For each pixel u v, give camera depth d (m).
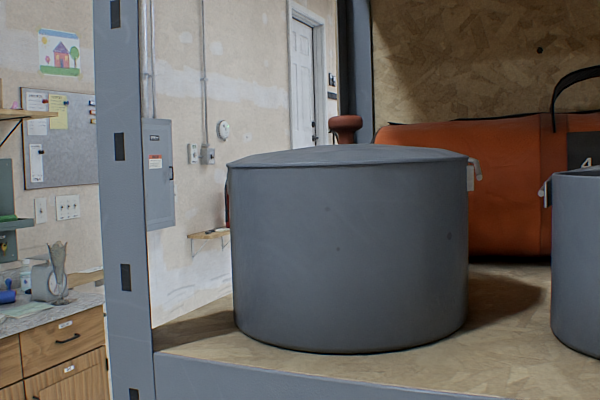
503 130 0.551
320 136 6.156
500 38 0.716
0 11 2.429
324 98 6.113
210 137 4.078
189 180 3.836
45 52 2.682
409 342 0.334
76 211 2.877
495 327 0.370
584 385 0.267
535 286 0.475
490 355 0.319
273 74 5.022
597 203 0.293
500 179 0.533
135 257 0.345
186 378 0.336
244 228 0.362
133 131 0.339
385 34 0.779
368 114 0.791
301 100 5.829
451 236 0.350
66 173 2.806
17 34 2.523
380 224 0.325
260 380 0.315
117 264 0.352
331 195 0.325
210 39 4.071
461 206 0.361
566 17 0.680
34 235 2.629
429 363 0.312
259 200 0.347
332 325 0.330
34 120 2.611
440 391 0.274
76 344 2.216
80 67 2.903
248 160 0.363
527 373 0.289
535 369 0.293
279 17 5.134
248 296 0.363
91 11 2.968
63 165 2.787
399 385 0.285
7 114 2.178
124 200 0.345
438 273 0.342
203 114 3.993
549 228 0.523
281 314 0.342
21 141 2.557
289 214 0.334
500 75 0.720
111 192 0.349
